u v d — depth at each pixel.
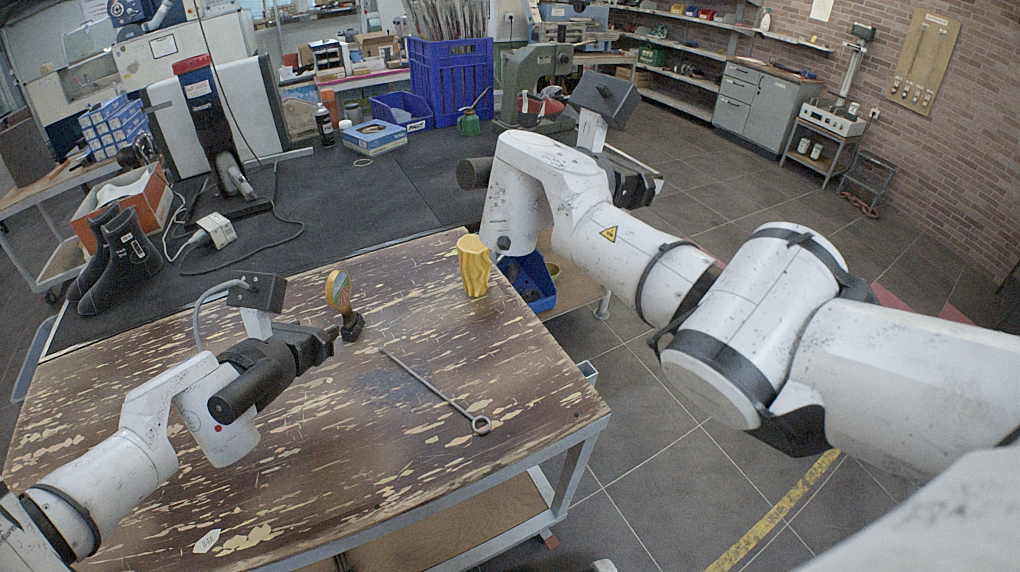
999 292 2.028
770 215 2.735
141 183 1.100
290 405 0.636
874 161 2.801
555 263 1.935
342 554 0.911
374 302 0.838
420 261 0.948
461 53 1.569
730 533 1.126
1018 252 1.934
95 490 0.209
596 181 0.332
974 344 0.119
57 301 1.924
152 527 0.444
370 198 1.214
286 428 0.602
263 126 1.430
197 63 0.916
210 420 0.345
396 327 0.783
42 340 0.942
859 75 2.814
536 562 1.095
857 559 0.051
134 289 0.876
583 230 0.320
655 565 1.071
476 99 1.716
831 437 0.180
